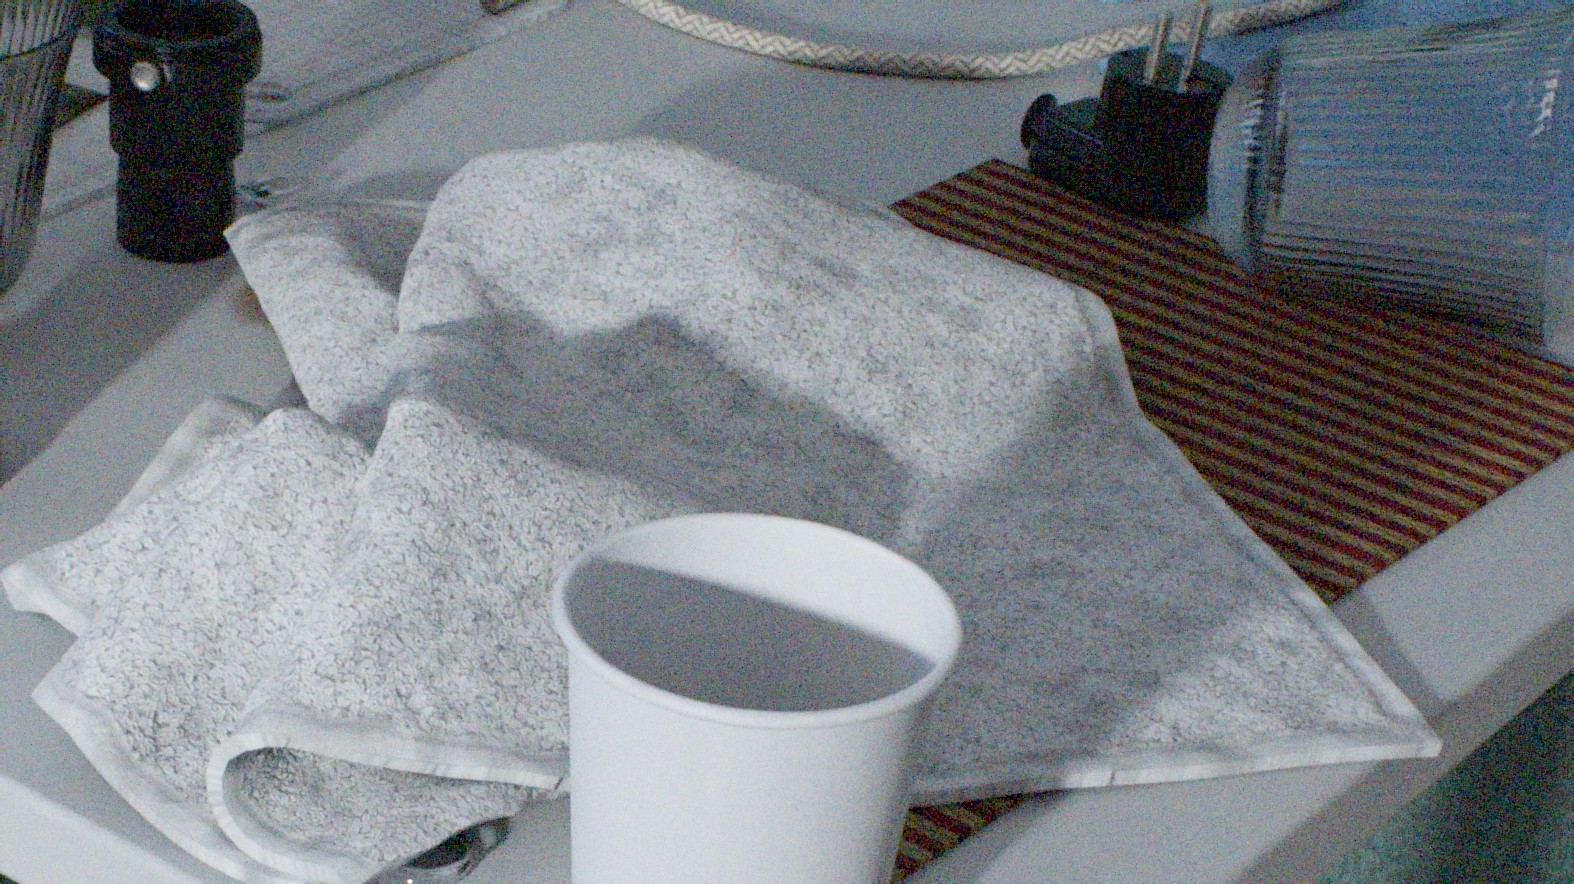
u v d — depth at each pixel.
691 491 0.802
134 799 0.735
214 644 0.755
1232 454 0.904
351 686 0.729
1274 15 1.142
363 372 0.877
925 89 1.102
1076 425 0.901
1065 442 0.895
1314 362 0.951
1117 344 0.917
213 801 0.727
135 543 0.779
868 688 0.711
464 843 0.738
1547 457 0.912
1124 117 1.016
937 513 0.855
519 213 0.906
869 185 1.038
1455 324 0.981
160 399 0.900
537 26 1.127
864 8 1.156
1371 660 0.817
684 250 0.897
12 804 0.751
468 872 0.732
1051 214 1.022
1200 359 0.949
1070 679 0.799
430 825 0.721
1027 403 0.901
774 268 0.896
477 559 0.755
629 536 0.699
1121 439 0.897
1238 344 0.958
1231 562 0.848
